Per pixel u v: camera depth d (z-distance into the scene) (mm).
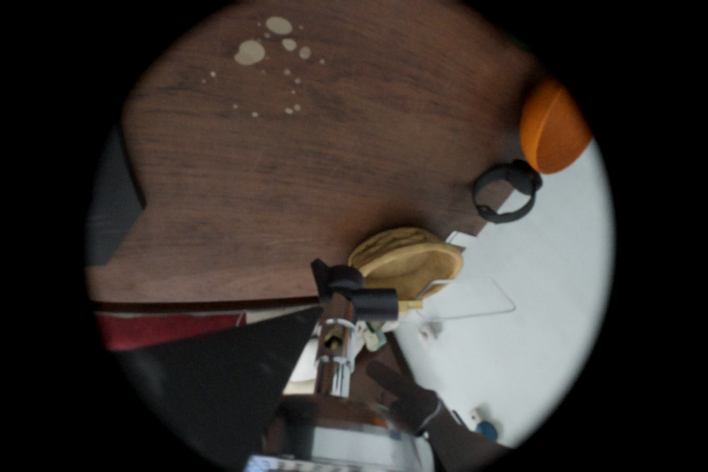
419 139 214
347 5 127
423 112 196
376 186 238
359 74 160
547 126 234
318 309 57
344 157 205
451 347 1000
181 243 212
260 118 162
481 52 169
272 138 175
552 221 671
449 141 226
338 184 223
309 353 1240
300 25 129
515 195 783
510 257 794
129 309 922
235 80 140
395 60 160
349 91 167
